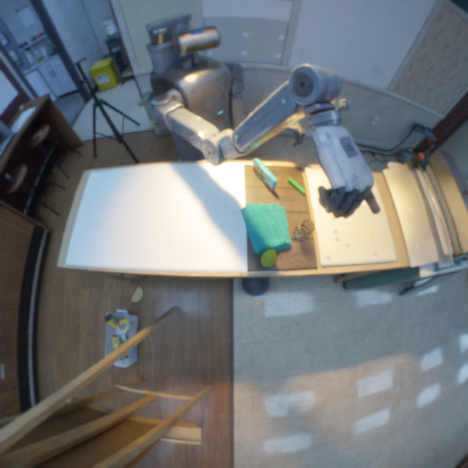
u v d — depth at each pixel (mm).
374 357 1338
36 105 1231
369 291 1555
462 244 596
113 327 1419
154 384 1272
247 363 1362
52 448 187
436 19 574
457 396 1028
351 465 928
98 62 2280
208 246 798
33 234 1432
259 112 415
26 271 1316
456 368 1169
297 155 2064
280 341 1424
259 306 1522
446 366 1202
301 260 780
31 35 1541
